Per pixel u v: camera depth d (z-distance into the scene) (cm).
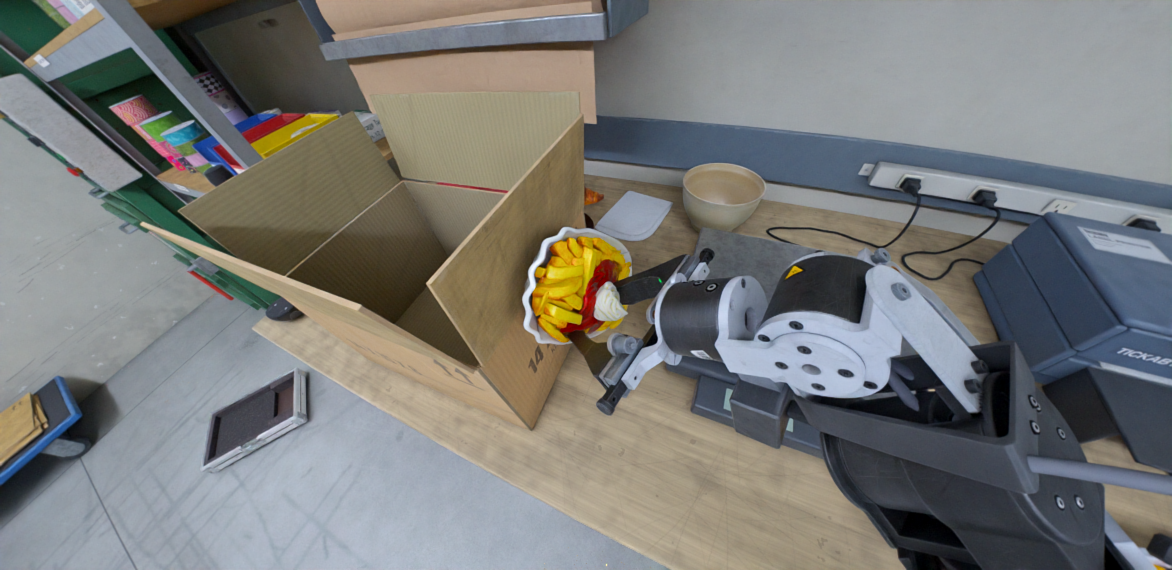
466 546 106.4
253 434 136.2
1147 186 39.8
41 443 125.1
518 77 49.9
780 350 14.4
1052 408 11.2
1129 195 41.5
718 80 60.1
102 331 168.9
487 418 46.1
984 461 9.3
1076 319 33.7
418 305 61.5
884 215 65.2
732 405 20.6
